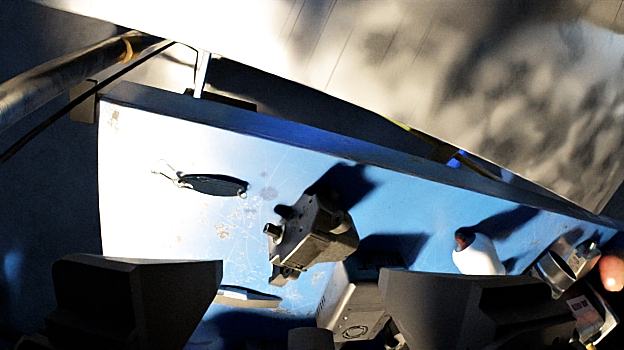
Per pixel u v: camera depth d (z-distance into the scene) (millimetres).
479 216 270
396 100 196
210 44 161
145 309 82
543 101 214
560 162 256
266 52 169
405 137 1122
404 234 264
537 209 284
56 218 1078
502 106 211
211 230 229
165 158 192
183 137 186
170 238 228
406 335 116
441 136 217
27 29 699
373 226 252
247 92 948
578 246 355
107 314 75
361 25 168
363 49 176
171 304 97
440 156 468
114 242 223
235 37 162
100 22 752
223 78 912
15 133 860
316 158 209
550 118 224
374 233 257
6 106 134
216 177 205
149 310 84
